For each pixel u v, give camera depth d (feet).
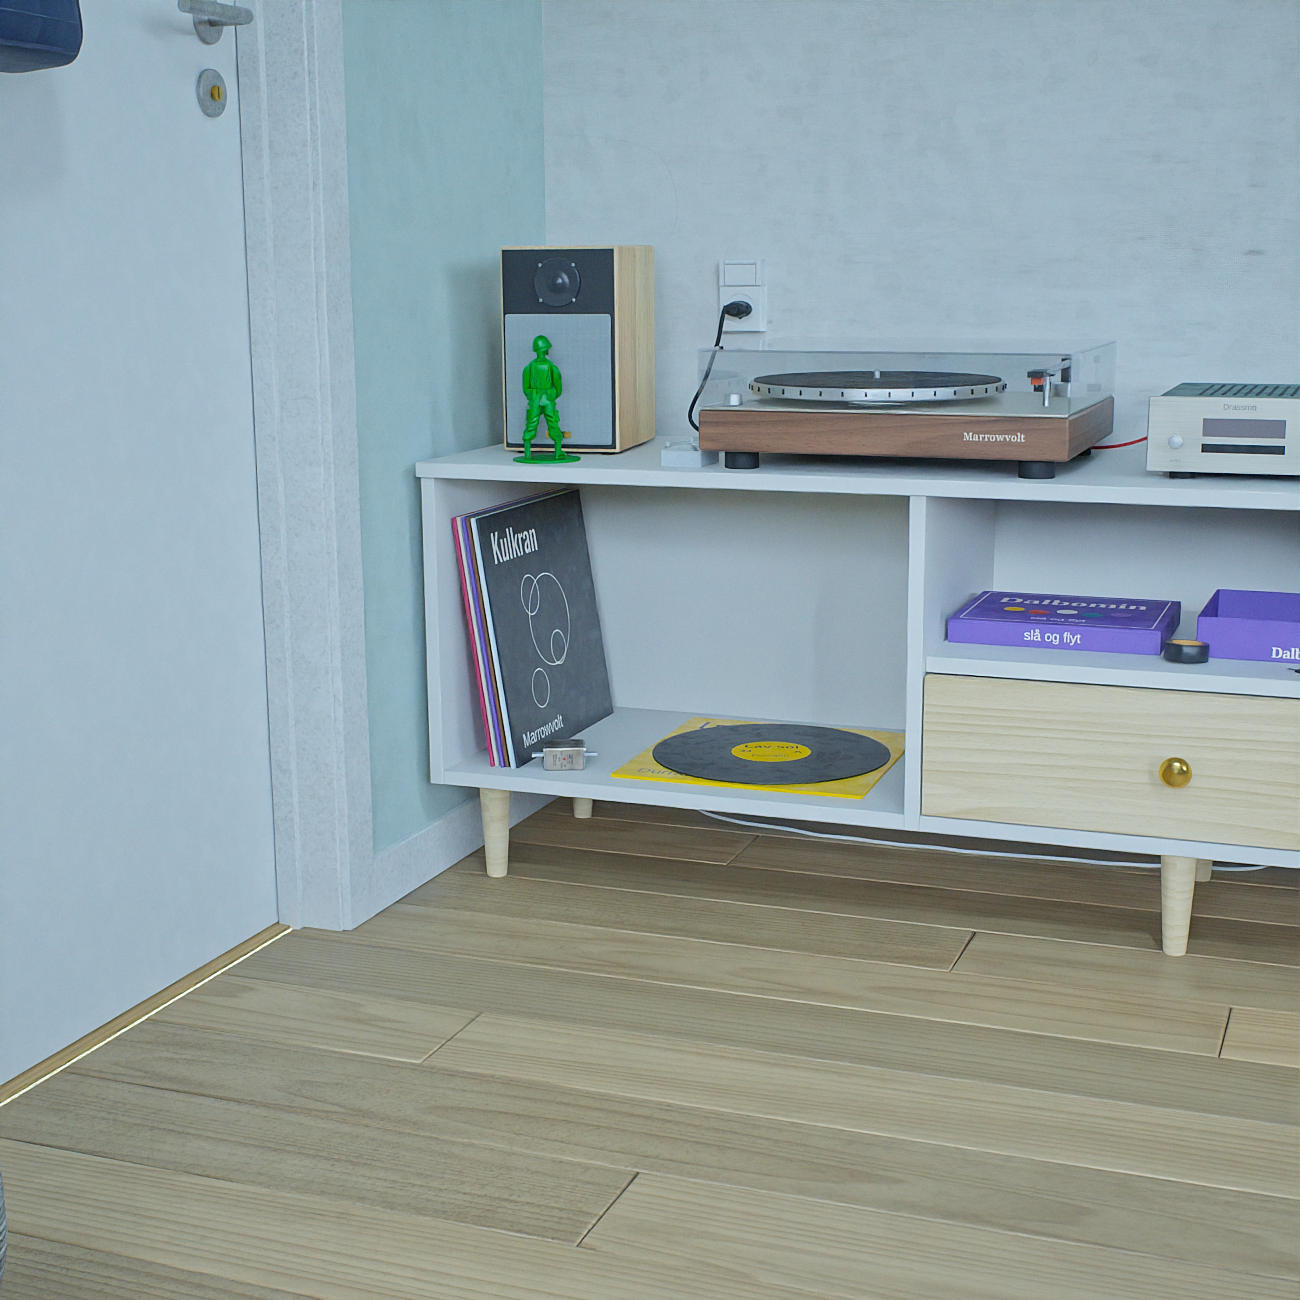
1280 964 7.084
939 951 7.249
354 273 7.293
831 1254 5.069
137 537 6.570
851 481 7.096
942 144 8.150
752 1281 4.939
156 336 6.596
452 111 7.939
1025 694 7.033
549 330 7.834
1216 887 7.940
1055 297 8.102
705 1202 5.353
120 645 6.521
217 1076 6.200
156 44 6.487
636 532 8.861
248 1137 5.770
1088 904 7.751
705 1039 6.461
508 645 7.991
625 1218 5.268
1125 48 7.817
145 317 6.531
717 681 8.856
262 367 7.122
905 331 8.356
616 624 8.984
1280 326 7.805
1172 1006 6.702
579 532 8.739
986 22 7.992
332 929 7.528
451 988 6.928
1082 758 7.002
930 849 8.480
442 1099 6.020
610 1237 5.167
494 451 8.120
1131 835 7.006
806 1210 5.303
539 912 7.717
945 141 8.143
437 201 7.869
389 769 7.803
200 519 6.909
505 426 7.997
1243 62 7.668
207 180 6.812
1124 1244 5.103
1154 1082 6.093
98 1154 5.669
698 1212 5.298
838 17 8.205
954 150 8.137
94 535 6.353
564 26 8.645
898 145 8.216
